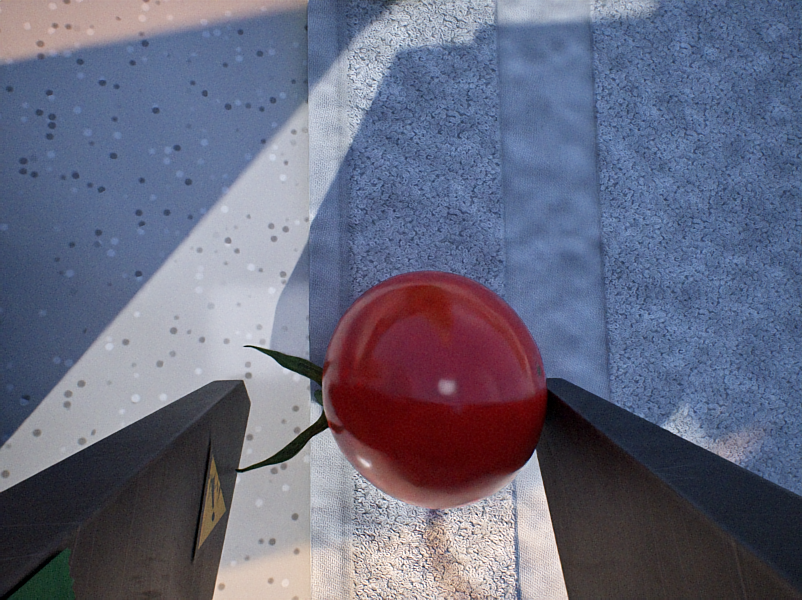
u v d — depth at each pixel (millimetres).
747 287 166
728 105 171
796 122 176
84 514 57
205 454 94
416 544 138
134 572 67
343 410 99
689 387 159
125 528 65
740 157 170
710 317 162
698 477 67
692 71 169
